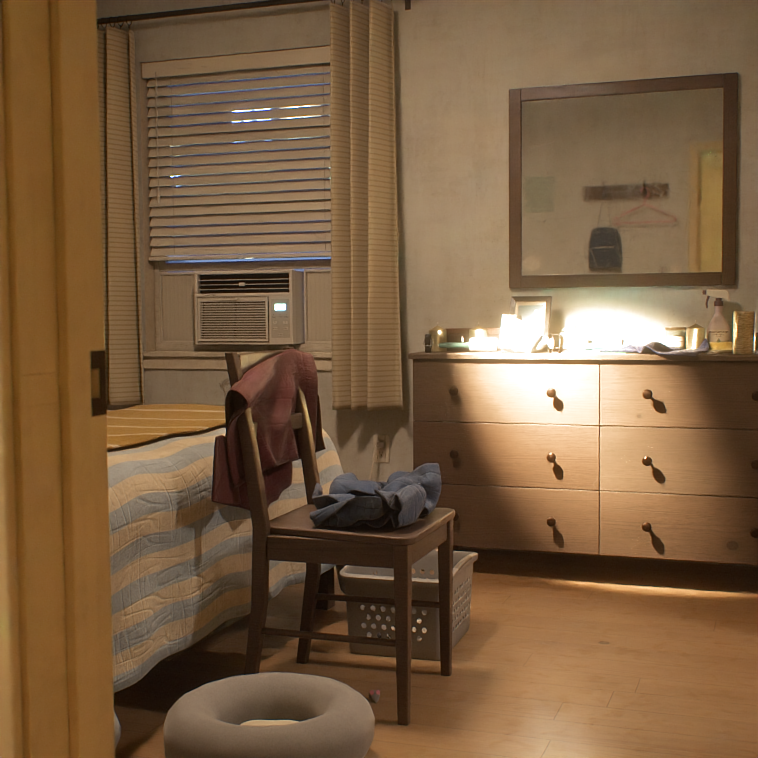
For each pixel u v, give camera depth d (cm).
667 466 392.7
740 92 422.0
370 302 454.4
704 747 255.0
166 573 271.0
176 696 291.9
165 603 270.1
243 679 261.9
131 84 493.3
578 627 351.5
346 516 275.1
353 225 456.3
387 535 269.5
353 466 483.3
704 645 331.7
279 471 309.5
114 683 246.6
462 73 456.7
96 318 101.2
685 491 391.2
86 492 98.2
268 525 281.0
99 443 101.9
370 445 480.1
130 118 499.0
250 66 487.9
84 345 97.6
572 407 402.4
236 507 304.0
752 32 419.3
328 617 365.4
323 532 275.7
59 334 95.8
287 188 489.1
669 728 266.7
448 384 417.1
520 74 448.9
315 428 319.8
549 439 405.9
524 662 317.3
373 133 451.2
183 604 277.7
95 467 101.4
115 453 273.3
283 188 489.8
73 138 95.7
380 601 310.4
